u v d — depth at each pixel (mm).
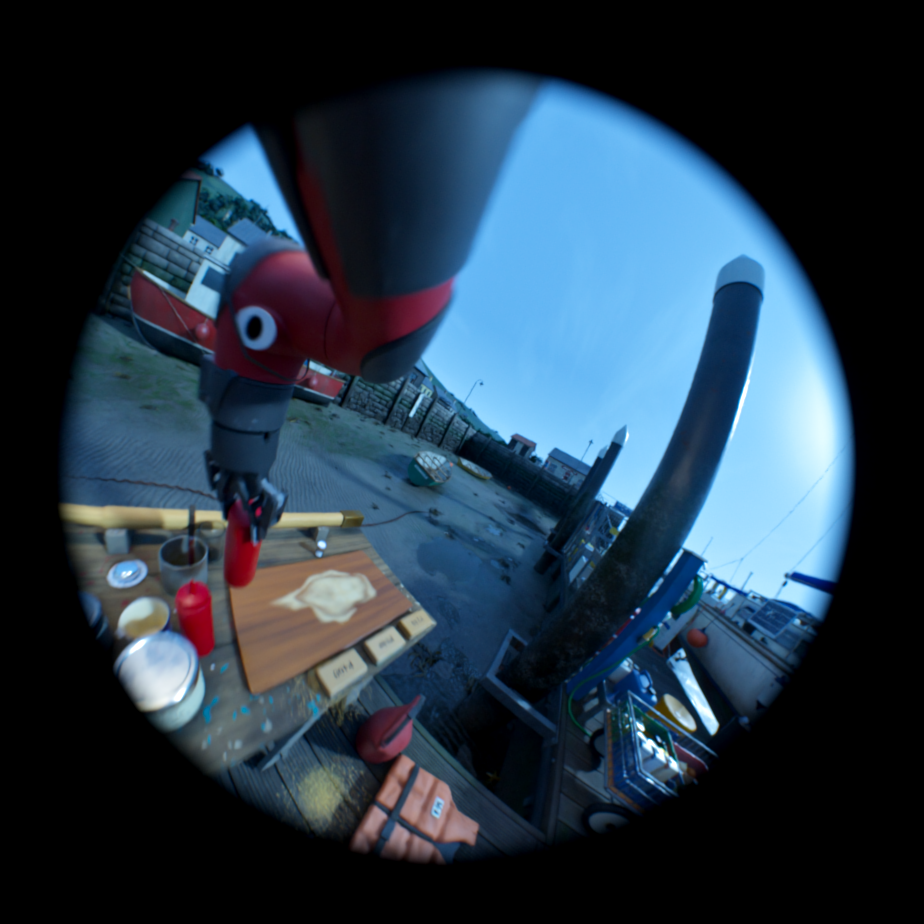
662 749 462
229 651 231
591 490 5473
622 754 462
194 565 252
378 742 431
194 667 133
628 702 740
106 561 156
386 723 516
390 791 362
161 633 131
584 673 1200
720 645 1559
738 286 753
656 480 1133
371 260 50
